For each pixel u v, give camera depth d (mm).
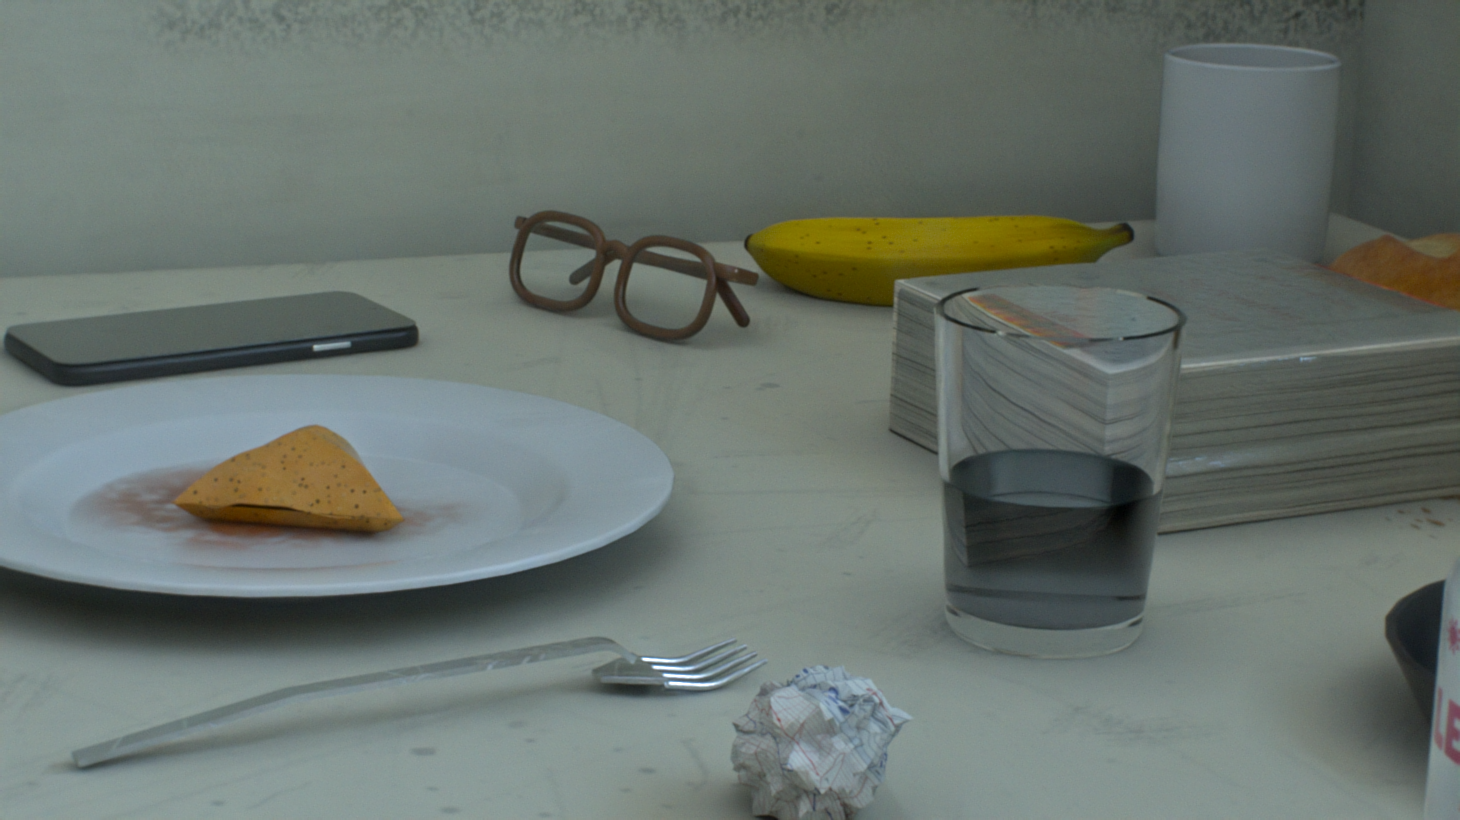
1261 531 963
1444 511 990
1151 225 1456
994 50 1453
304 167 1348
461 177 1375
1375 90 1514
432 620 858
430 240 1378
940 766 758
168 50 1313
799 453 1041
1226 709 803
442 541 912
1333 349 970
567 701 797
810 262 1268
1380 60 1508
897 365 1062
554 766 751
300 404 1021
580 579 898
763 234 1292
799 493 993
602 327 1219
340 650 832
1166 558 933
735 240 1431
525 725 779
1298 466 974
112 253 1328
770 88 1417
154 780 736
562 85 1381
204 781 736
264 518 918
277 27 1328
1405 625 808
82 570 827
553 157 1388
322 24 1334
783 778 705
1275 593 901
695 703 798
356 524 913
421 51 1353
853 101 1434
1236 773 758
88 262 1325
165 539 907
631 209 1408
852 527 957
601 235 1229
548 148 1386
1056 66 1467
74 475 955
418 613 864
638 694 803
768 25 1409
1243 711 802
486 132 1374
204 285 1277
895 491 998
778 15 1409
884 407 1105
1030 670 829
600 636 848
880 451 1046
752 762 707
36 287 1265
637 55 1390
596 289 1228
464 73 1363
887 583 902
